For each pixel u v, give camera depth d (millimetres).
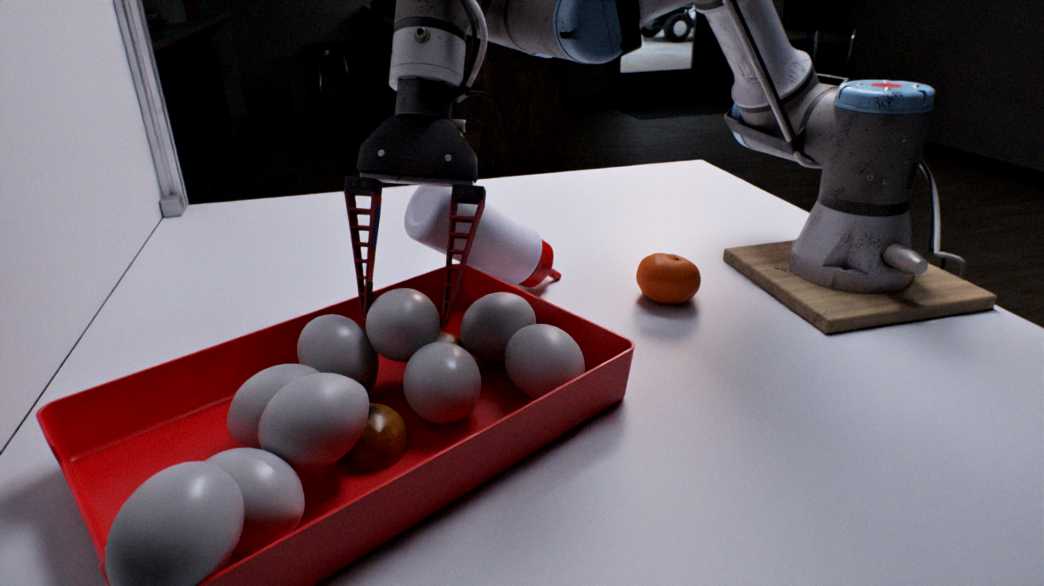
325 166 4471
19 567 433
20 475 513
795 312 725
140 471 507
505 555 432
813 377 610
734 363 634
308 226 1005
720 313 726
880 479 489
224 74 4882
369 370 566
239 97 5500
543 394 553
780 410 566
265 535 409
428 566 426
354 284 814
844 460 508
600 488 486
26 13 679
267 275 844
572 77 6151
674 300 732
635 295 770
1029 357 634
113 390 531
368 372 566
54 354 647
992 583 406
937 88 4256
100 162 825
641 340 677
